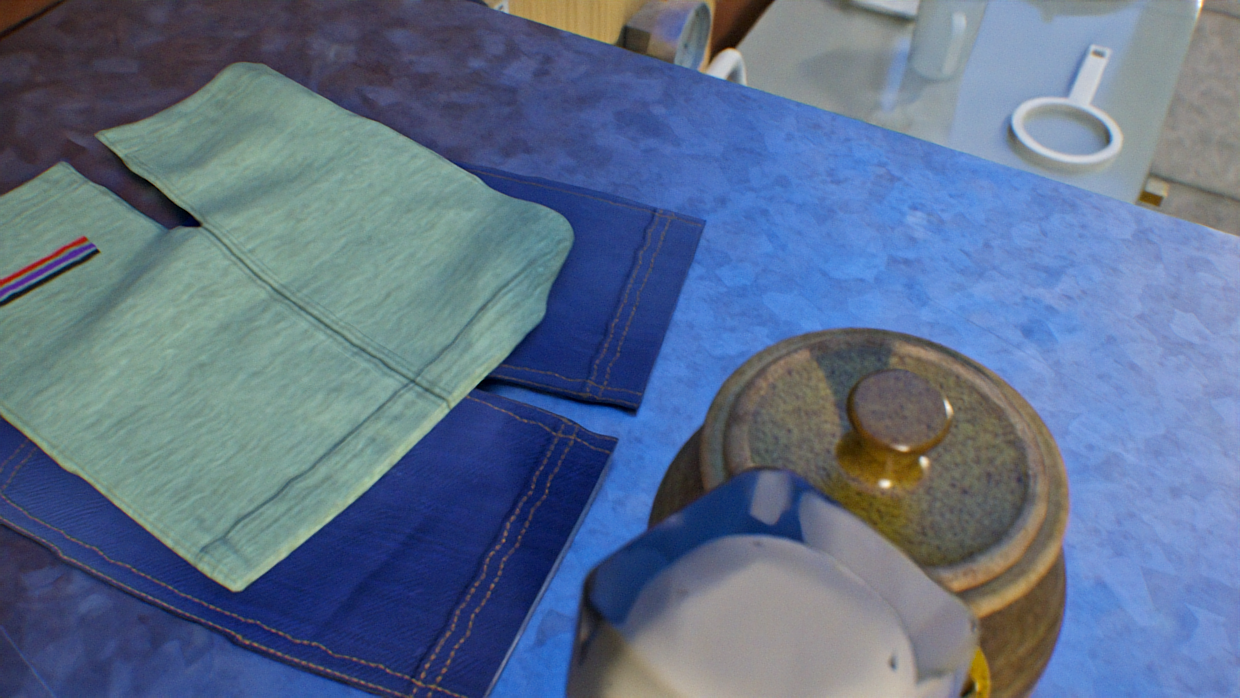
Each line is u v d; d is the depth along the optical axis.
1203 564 0.372
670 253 0.463
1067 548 0.375
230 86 0.525
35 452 0.389
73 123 0.518
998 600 0.246
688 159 0.510
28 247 0.456
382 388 0.403
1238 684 0.344
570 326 0.434
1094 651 0.350
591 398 0.411
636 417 0.409
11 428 0.396
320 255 0.452
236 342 0.419
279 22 0.578
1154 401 0.419
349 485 0.377
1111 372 0.428
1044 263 0.468
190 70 0.548
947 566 0.248
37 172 0.494
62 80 0.540
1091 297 0.455
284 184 0.480
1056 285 0.460
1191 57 3.211
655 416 0.409
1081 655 0.349
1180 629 0.356
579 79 0.550
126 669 0.339
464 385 0.399
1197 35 3.289
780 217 0.484
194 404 0.399
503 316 0.418
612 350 0.426
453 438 0.392
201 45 0.562
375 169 0.488
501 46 0.567
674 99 0.540
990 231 0.481
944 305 0.451
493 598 0.355
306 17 0.581
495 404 0.400
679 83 0.549
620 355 0.424
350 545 0.367
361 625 0.347
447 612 0.351
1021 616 0.267
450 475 0.385
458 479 0.384
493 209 0.466
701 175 0.502
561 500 0.379
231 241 0.449
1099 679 0.344
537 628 0.351
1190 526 0.382
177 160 0.494
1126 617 0.358
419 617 0.349
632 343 0.429
